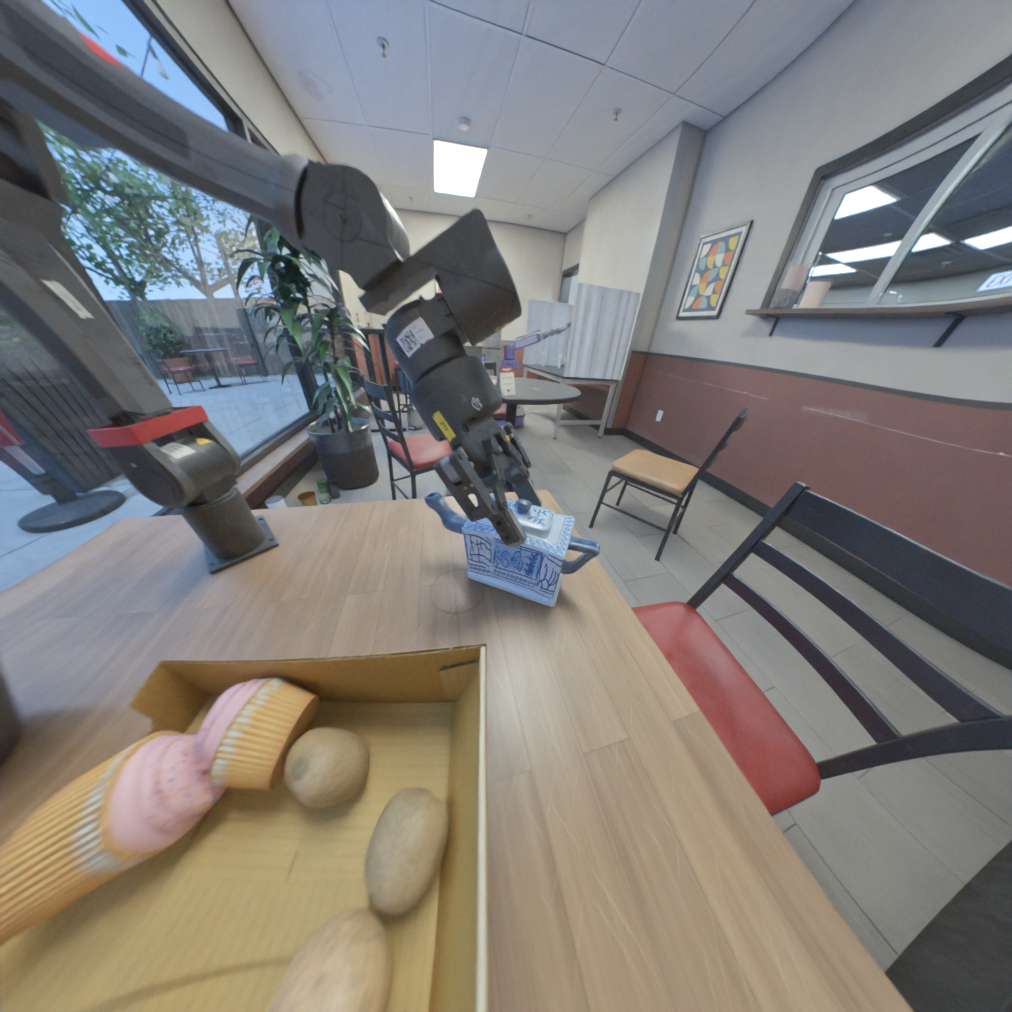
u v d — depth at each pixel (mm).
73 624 214
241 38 1305
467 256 173
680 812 149
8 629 202
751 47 1258
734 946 103
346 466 1742
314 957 80
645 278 2411
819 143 1244
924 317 997
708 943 104
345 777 130
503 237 4093
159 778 107
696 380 2299
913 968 398
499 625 265
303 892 108
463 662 155
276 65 1489
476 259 174
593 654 244
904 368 1095
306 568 310
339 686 173
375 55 1434
